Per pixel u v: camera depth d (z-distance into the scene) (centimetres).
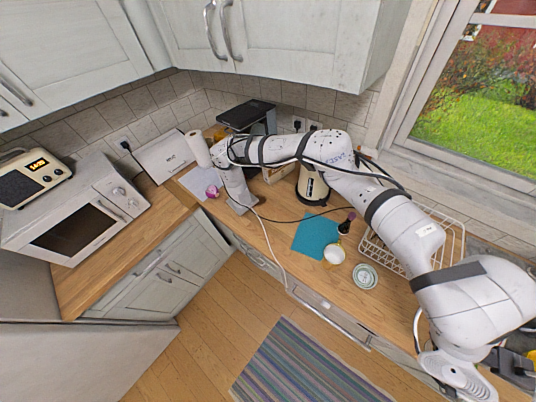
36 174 54.8
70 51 45.1
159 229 78.0
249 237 73.7
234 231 76.1
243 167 95.3
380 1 22.7
